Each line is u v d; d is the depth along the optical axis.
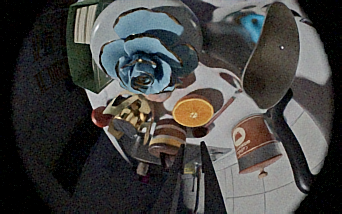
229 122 0.205
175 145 0.170
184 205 0.498
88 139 3.071
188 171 0.496
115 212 0.647
